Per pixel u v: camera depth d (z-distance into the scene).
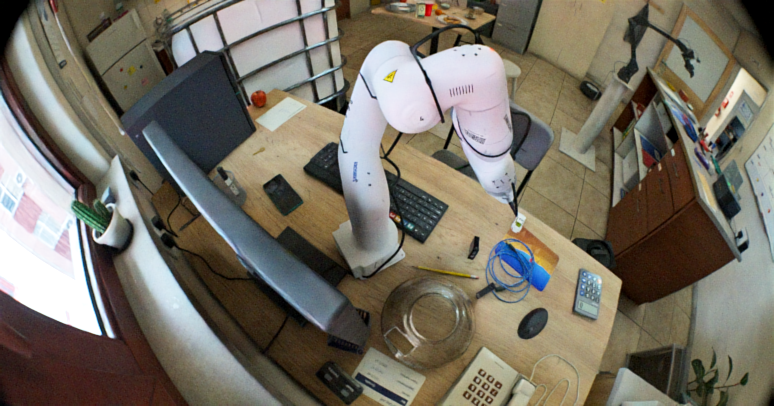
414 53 0.270
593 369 0.502
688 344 0.995
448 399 0.467
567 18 2.021
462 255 0.669
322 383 0.523
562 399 0.477
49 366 0.061
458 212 0.729
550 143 0.790
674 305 1.198
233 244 0.221
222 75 0.629
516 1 2.155
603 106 1.417
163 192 0.779
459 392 0.478
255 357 0.485
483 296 0.618
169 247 0.563
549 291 0.616
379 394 0.513
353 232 0.553
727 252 0.483
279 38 1.096
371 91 0.374
